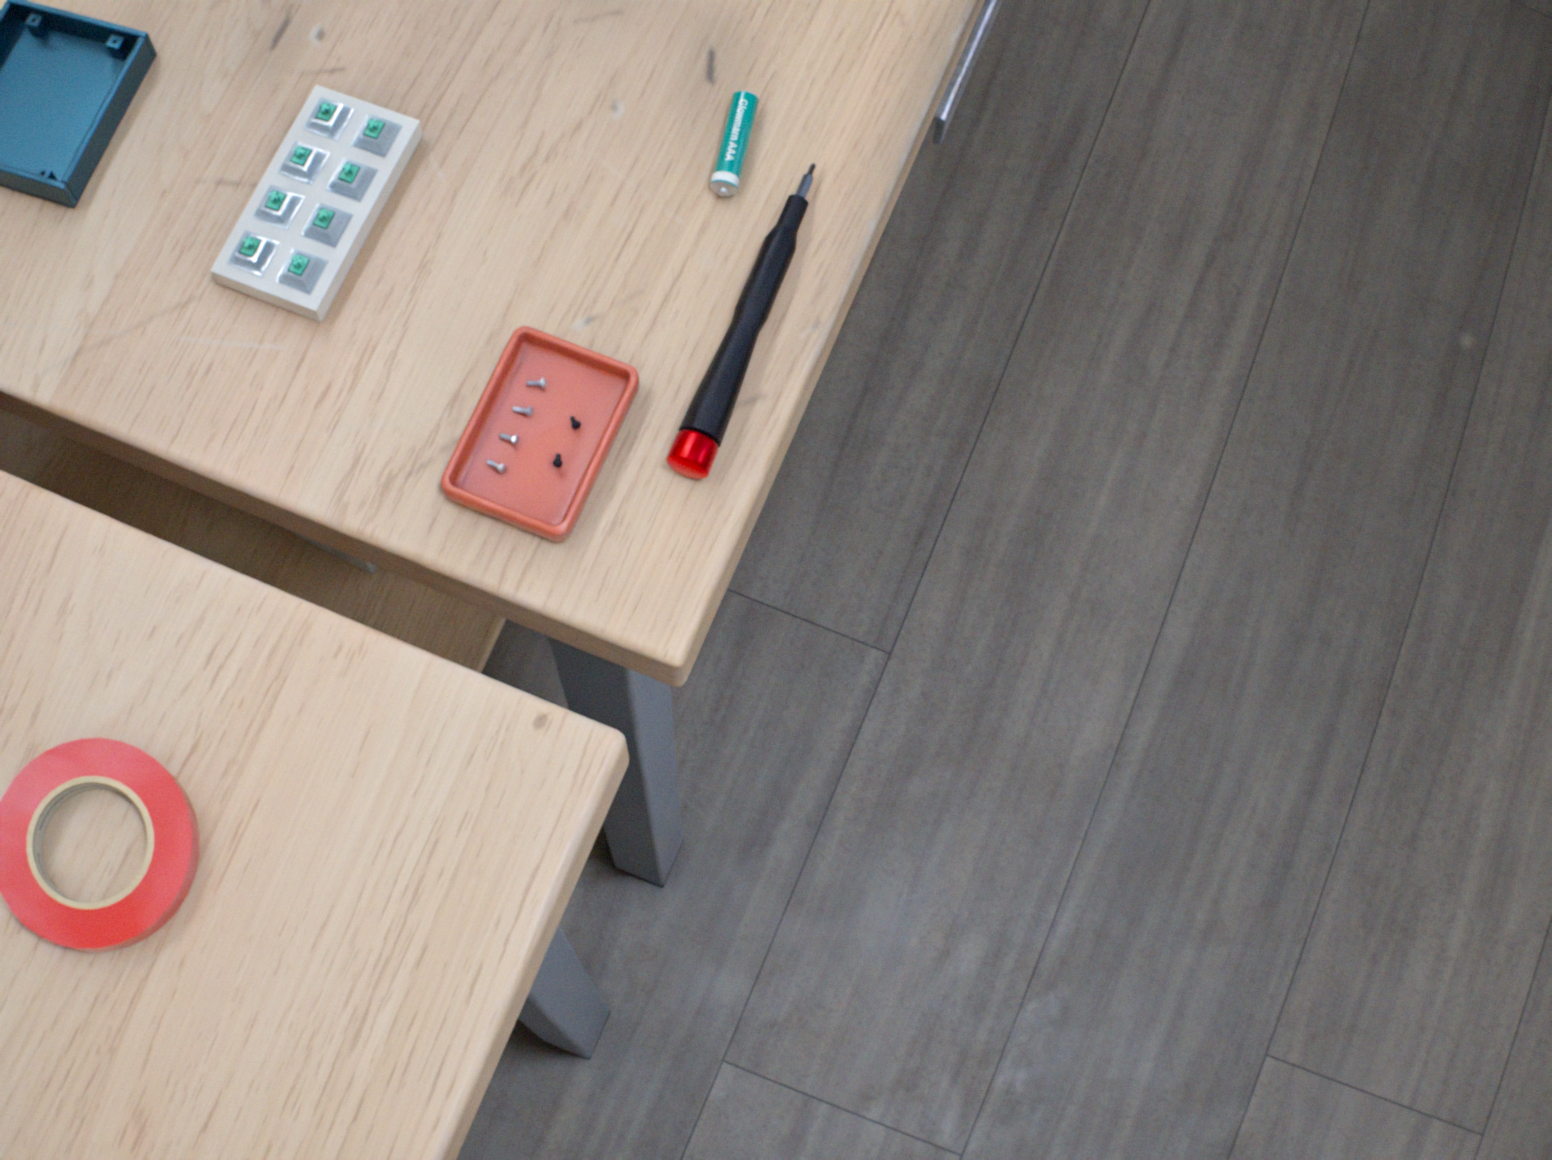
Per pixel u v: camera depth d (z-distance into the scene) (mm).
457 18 770
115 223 741
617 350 728
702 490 713
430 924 606
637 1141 1415
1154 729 1514
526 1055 1432
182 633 631
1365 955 1465
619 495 712
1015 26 1698
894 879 1476
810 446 1576
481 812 616
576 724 625
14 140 749
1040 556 1553
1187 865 1484
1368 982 1459
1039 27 1698
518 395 719
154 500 1364
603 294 735
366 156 738
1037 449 1580
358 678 628
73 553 638
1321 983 1458
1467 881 1483
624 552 705
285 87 759
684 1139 1416
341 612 1343
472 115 757
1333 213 1651
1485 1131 1425
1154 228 1642
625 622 698
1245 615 1543
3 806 602
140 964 599
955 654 1529
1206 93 1683
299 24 768
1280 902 1476
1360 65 1698
